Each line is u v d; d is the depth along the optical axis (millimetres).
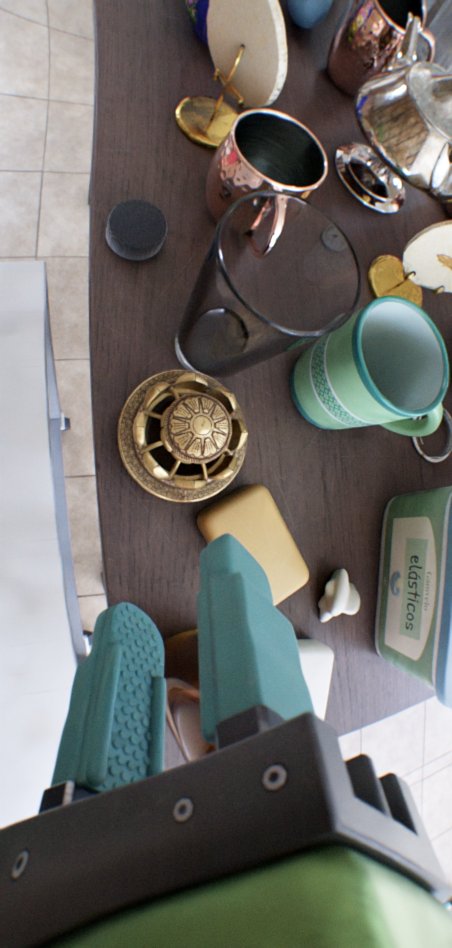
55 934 56
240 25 283
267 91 310
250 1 265
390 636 364
